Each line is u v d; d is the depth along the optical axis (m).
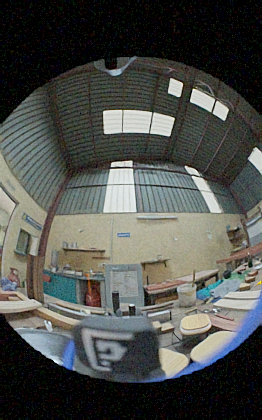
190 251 2.286
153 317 0.262
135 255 2.163
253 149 1.466
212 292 0.358
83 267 1.894
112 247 2.205
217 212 3.222
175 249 2.295
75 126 1.998
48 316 0.137
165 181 3.695
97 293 1.426
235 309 0.110
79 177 3.473
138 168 3.715
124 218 2.602
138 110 2.111
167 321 0.248
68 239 2.161
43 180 1.997
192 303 0.333
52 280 1.203
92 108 1.613
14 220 0.993
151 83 0.937
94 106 1.560
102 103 1.544
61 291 1.144
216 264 2.101
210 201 3.489
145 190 3.316
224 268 2.022
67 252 1.999
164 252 2.243
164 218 2.697
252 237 1.440
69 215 2.494
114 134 2.873
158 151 4.105
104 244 2.220
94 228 2.388
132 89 1.200
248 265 0.388
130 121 2.502
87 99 1.199
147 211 2.894
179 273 2.000
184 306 0.342
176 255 2.220
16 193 0.997
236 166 3.216
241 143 1.812
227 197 3.952
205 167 4.322
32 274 0.293
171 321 0.241
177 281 1.514
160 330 0.177
